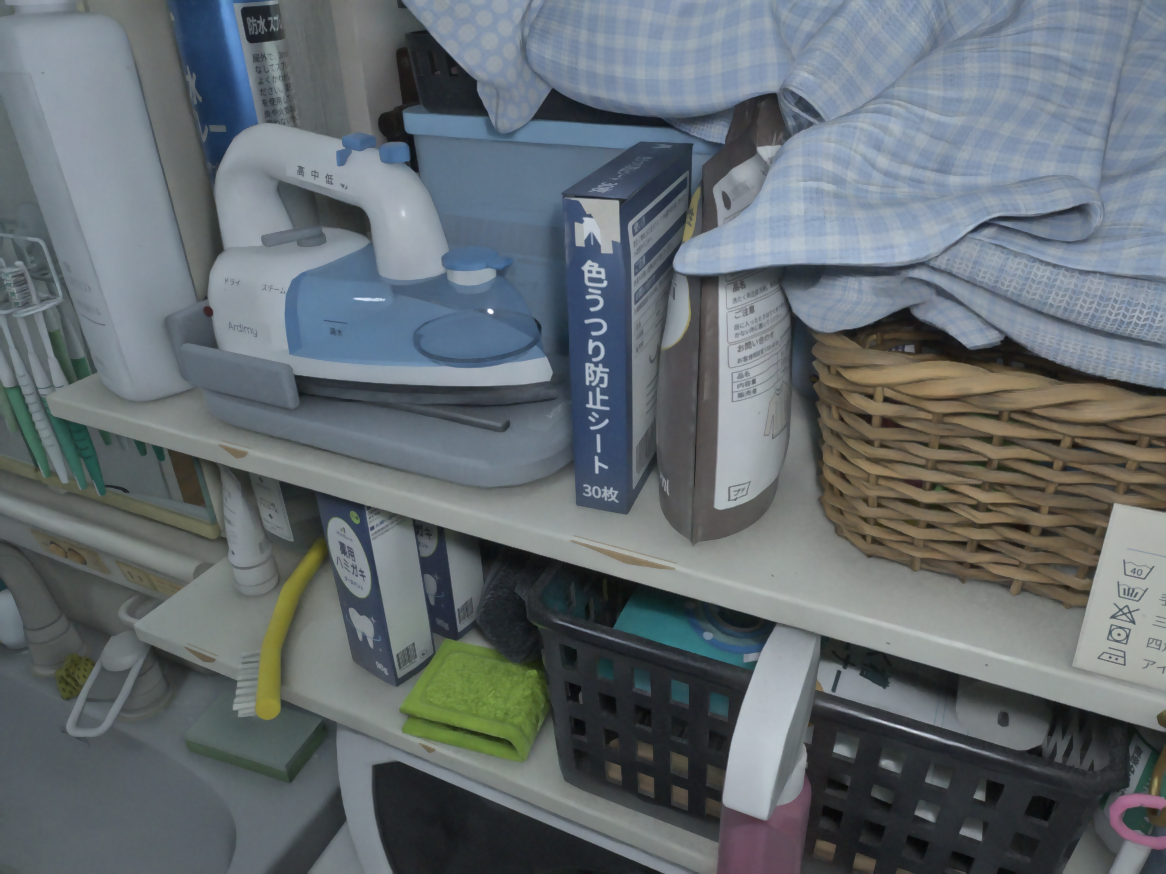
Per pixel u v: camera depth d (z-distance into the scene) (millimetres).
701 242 280
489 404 443
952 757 349
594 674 421
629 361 360
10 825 1032
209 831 933
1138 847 298
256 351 457
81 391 525
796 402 488
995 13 325
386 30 619
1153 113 317
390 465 430
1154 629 292
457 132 480
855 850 404
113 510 756
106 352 495
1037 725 453
